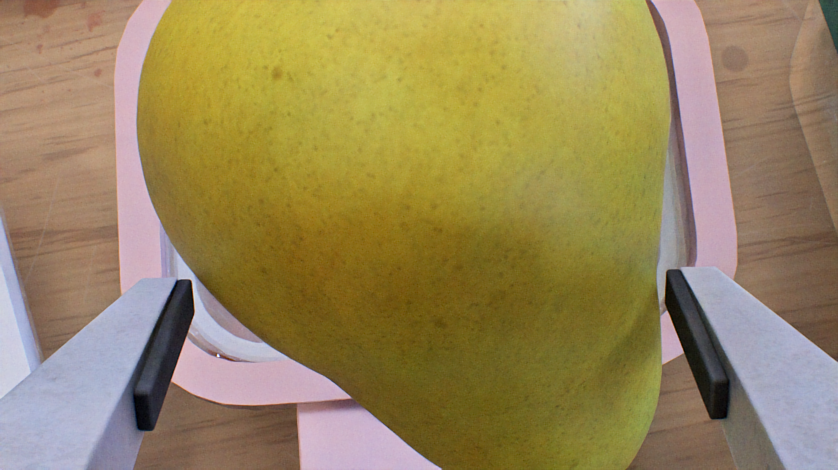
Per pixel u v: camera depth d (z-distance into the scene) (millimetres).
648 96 152
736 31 318
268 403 234
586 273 152
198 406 294
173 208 153
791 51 318
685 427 297
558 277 149
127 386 148
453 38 137
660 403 298
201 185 146
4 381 233
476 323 148
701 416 297
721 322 161
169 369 162
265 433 293
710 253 243
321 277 143
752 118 313
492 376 158
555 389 166
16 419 139
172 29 153
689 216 248
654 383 183
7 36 312
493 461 175
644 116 151
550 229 144
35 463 129
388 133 136
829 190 310
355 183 137
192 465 291
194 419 294
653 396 184
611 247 153
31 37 312
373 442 234
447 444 175
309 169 138
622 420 178
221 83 142
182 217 152
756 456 137
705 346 158
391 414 171
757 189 310
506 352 155
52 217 303
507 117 138
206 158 144
